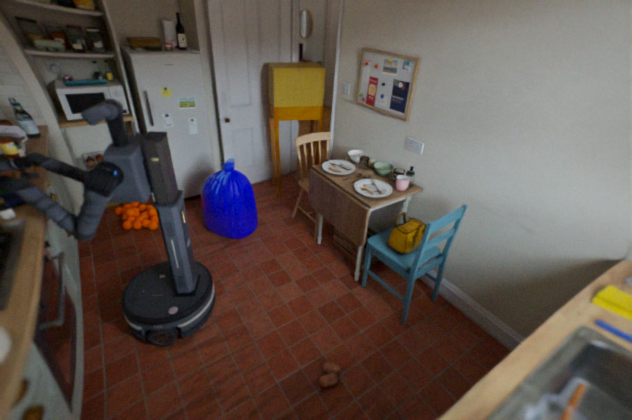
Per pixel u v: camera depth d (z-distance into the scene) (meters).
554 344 1.095
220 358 1.944
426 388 1.850
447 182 2.176
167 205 1.682
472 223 2.098
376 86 2.472
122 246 2.765
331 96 6.761
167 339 1.965
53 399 1.306
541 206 1.728
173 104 2.914
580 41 1.450
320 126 3.308
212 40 2.874
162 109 2.882
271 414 1.694
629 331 1.177
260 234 2.992
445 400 1.799
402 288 2.501
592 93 1.454
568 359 1.052
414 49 2.133
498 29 1.688
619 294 1.296
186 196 3.376
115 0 2.888
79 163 3.139
